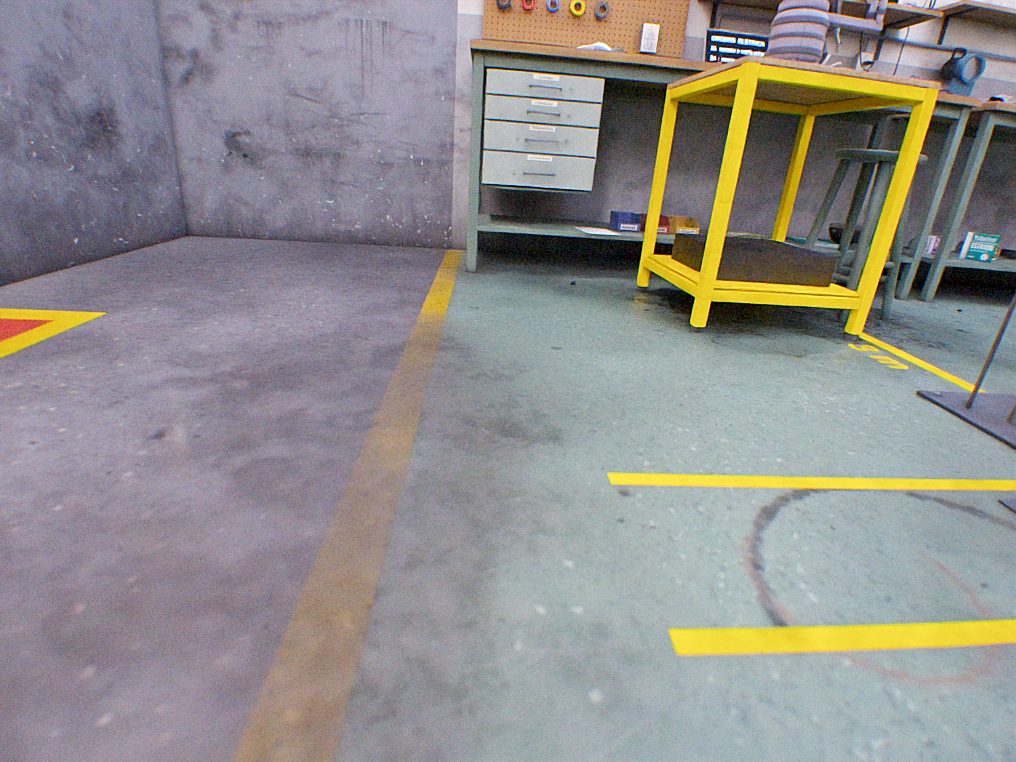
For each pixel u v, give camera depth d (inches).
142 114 86.12
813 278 64.45
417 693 17.77
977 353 63.02
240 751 15.43
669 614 21.82
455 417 37.42
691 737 16.89
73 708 16.08
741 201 106.16
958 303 93.93
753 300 60.82
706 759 16.23
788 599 22.97
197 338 48.81
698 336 60.73
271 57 91.53
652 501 29.42
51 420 32.83
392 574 22.91
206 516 25.49
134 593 20.68
